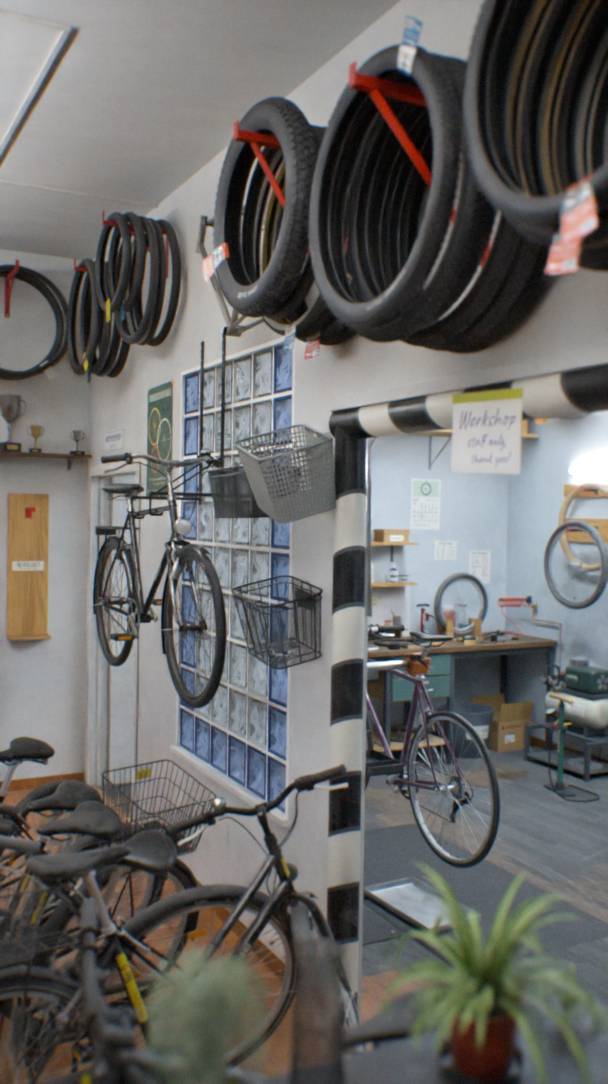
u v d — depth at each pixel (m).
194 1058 1.081
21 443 6.178
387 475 7.615
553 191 2.190
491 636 7.481
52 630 6.449
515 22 2.116
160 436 5.207
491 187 2.018
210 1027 1.084
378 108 2.568
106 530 4.754
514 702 8.077
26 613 6.349
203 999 1.104
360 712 3.422
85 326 5.974
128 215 4.898
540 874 5.029
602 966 4.013
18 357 6.299
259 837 4.059
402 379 3.104
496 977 1.400
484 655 7.317
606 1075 1.438
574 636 7.452
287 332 3.343
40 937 2.635
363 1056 1.477
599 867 5.144
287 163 2.989
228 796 4.357
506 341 2.645
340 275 2.890
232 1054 3.176
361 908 3.542
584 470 7.292
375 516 7.575
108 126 4.193
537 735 7.822
